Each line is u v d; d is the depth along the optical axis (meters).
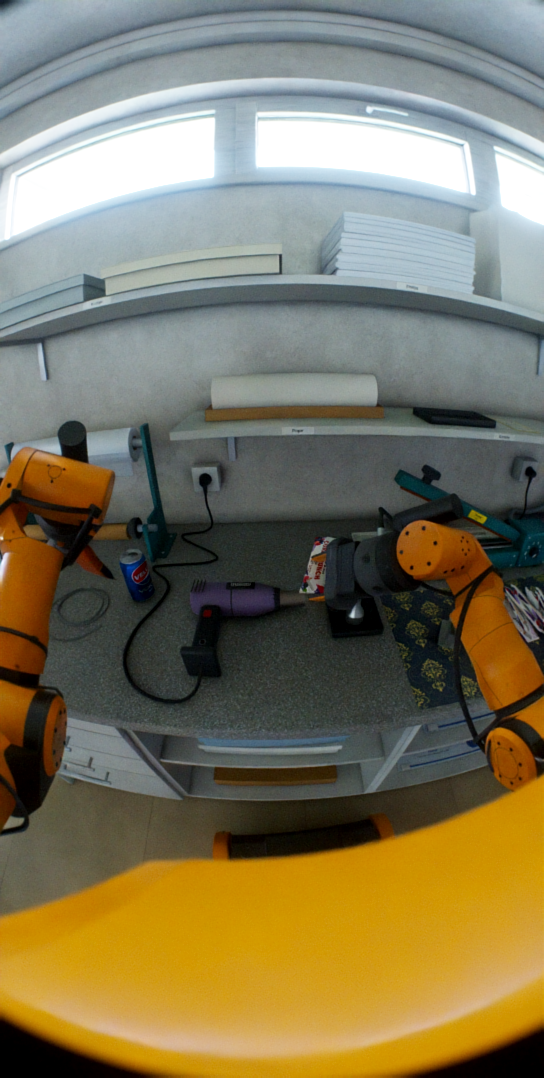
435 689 0.516
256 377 0.746
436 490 0.712
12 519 0.262
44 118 0.350
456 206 0.617
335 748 0.718
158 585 0.805
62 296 0.523
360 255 0.536
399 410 0.880
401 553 0.380
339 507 1.083
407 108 0.484
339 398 0.749
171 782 0.796
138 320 0.791
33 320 0.546
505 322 0.728
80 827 0.758
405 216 0.653
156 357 0.846
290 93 0.474
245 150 0.597
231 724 0.481
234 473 1.021
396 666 0.575
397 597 0.748
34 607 0.251
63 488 0.304
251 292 0.642
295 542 0.976
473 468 1.022
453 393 0.905
